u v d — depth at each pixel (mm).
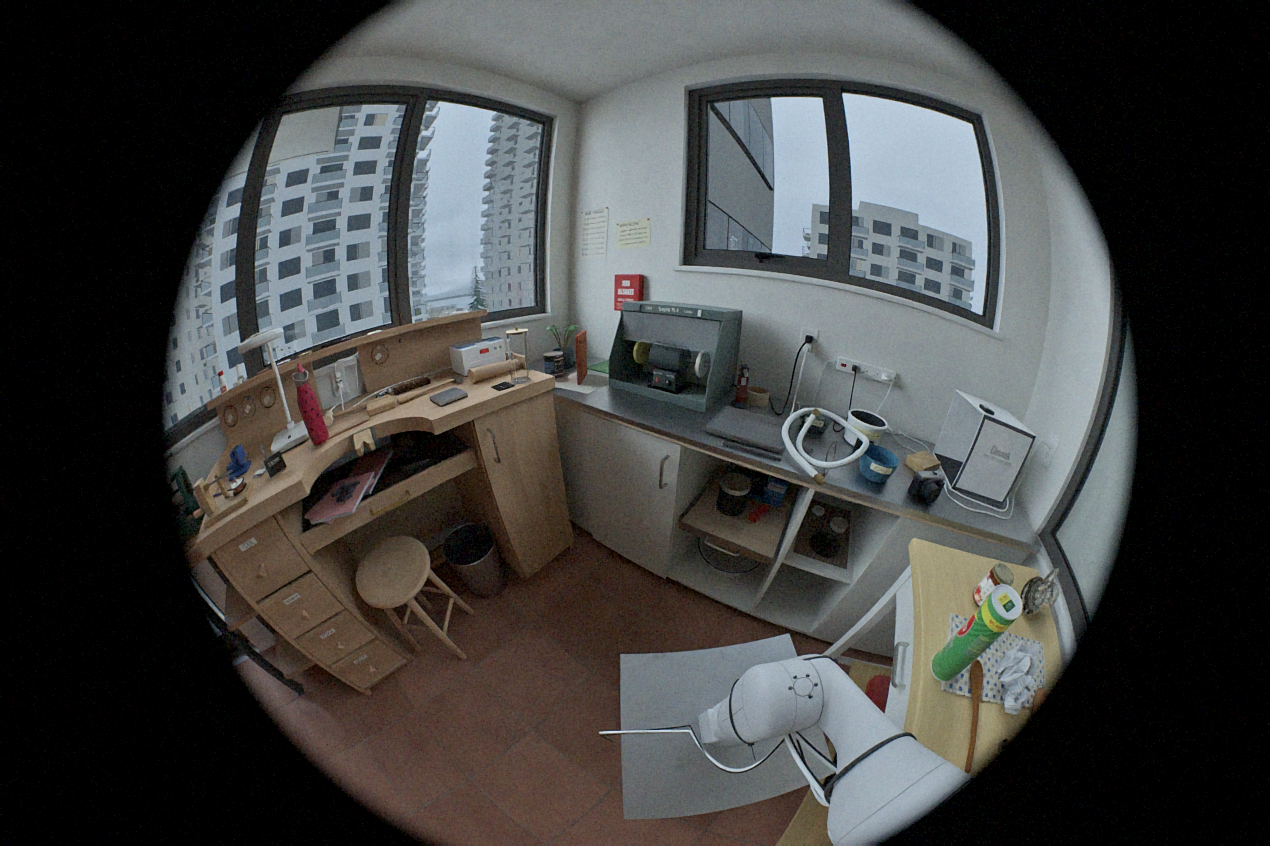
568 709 632
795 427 900
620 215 1259
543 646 856
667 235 1177
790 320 1030
